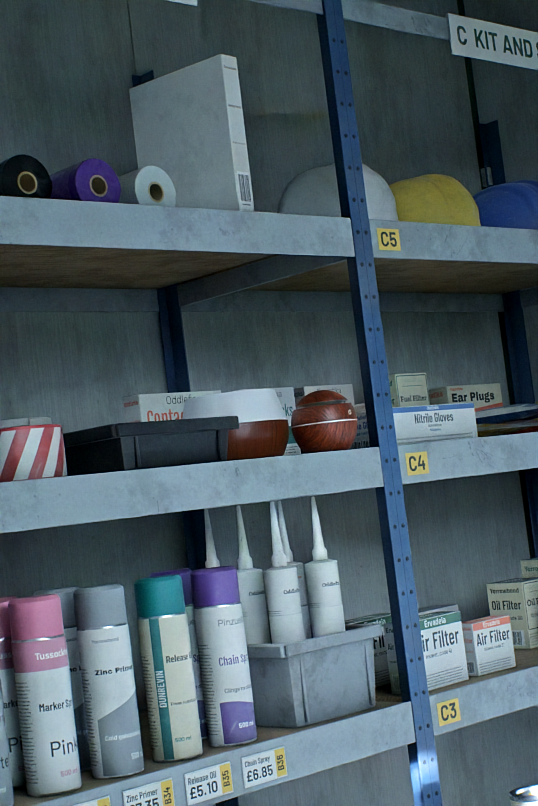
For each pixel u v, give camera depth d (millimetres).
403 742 2120
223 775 1882
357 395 2877
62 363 2407
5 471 1780
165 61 2650
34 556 2320
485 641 2352
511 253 2452
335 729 2031
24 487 1738
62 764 1751
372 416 2201
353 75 2995
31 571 2313
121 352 2493
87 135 2505
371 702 2124
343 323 2877
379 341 2198
